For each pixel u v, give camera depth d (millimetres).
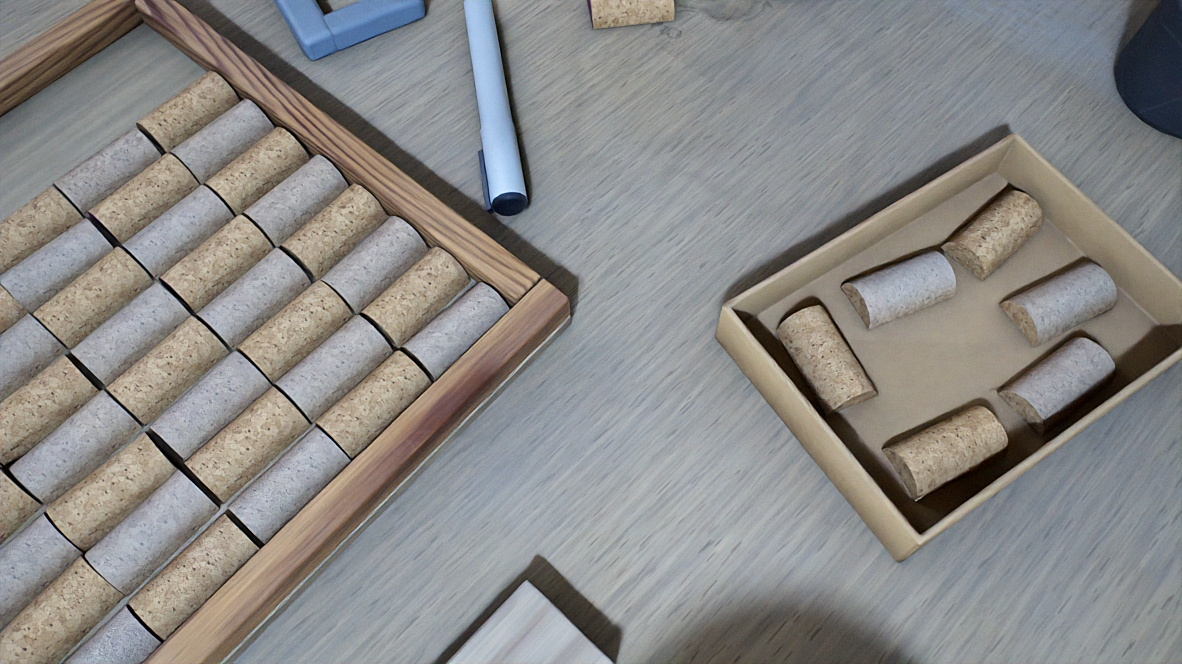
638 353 413
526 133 471
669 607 361
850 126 474
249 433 373
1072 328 416
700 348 414
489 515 378
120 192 430
